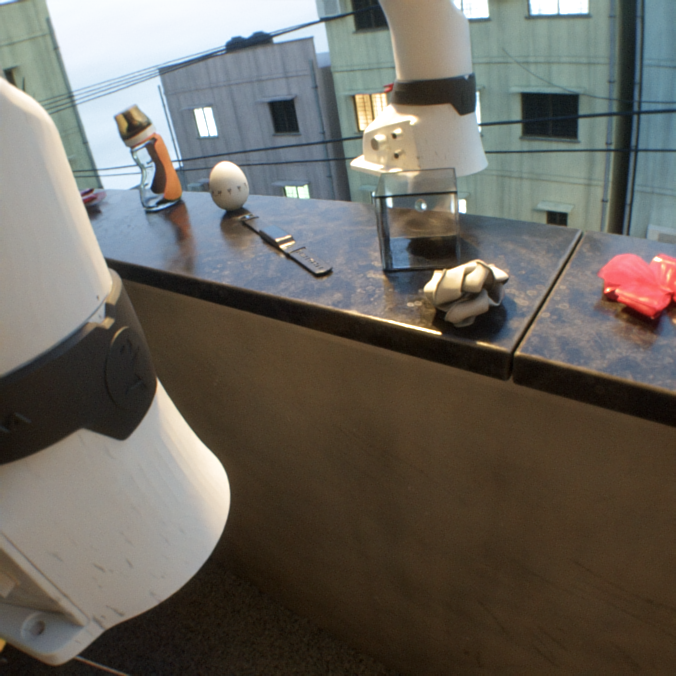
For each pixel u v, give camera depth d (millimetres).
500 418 428
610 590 456
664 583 407
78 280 189
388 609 796
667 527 375
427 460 519
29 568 194
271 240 595
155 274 605
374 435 550
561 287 424
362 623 906
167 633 1109
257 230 638
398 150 730
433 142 691
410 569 672
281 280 516
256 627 1101
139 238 711
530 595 541
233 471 846
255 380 636
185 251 632
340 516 704
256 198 770
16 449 179
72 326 187
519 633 602
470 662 737
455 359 397
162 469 237
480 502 504
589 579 467
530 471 439
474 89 671
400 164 747
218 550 1201
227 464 845
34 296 170
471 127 694
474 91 672
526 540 493
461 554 577
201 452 283
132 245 691
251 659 1035
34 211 165
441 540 586
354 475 620
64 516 200
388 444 544
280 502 800
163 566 236
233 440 775
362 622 903
